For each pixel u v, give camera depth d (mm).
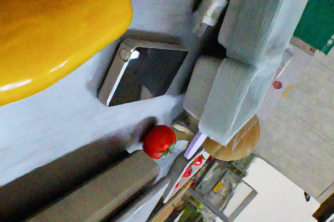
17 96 120
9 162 223
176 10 285
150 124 434
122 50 241
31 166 251
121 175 355
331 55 3684
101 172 353
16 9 110
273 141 4414
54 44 120
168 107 452
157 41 293
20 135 214
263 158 4575
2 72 107
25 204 284
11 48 107
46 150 255
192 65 421
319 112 3944
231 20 362
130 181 353
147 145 426
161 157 436
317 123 3995
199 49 403
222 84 388
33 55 113
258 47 352
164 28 288
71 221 283
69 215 287
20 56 110
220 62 393
